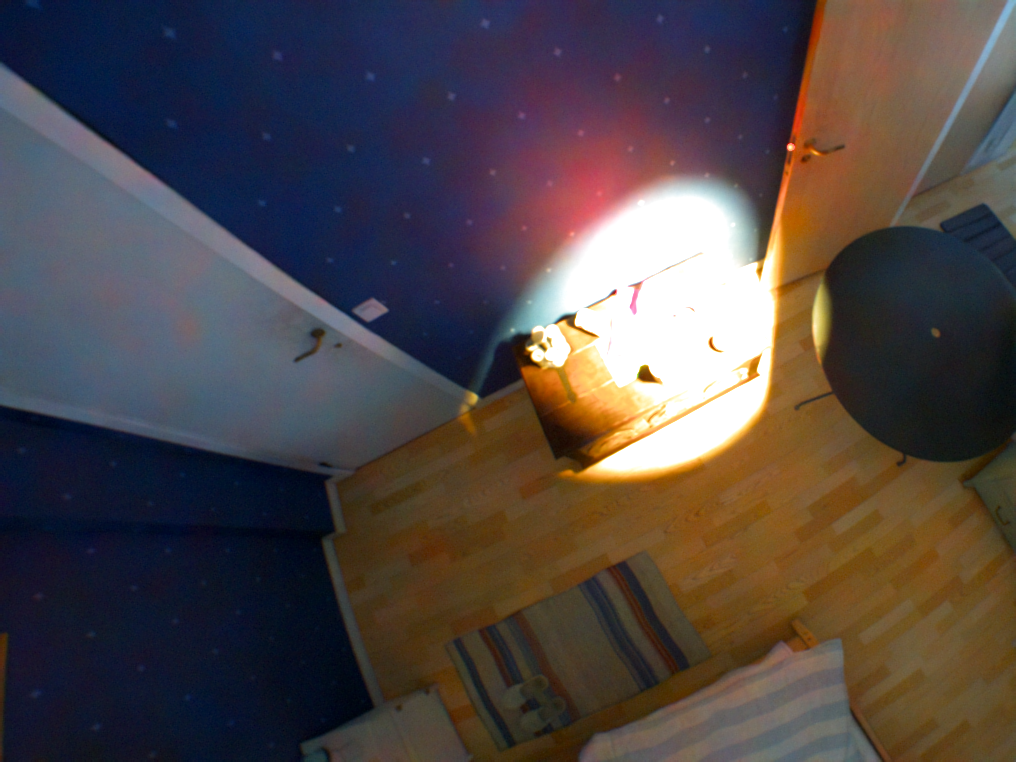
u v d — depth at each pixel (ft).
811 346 7.571
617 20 2.981
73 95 1.144
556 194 4.216
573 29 2.865
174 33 1.324
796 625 5.420
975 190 9.226
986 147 8.800
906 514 6.374
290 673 3.666
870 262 5.459
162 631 2.504
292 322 3.391
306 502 5.371
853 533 6.270
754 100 4.505
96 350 2.076
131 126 1.447
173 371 2.760
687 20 3.277
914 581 5.919
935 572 5.963
